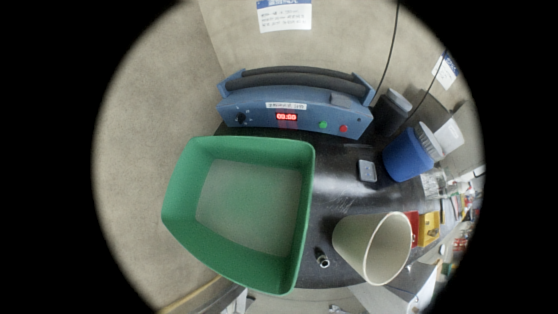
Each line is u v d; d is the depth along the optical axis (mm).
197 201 205
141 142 94
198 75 219
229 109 232
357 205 194
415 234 106
